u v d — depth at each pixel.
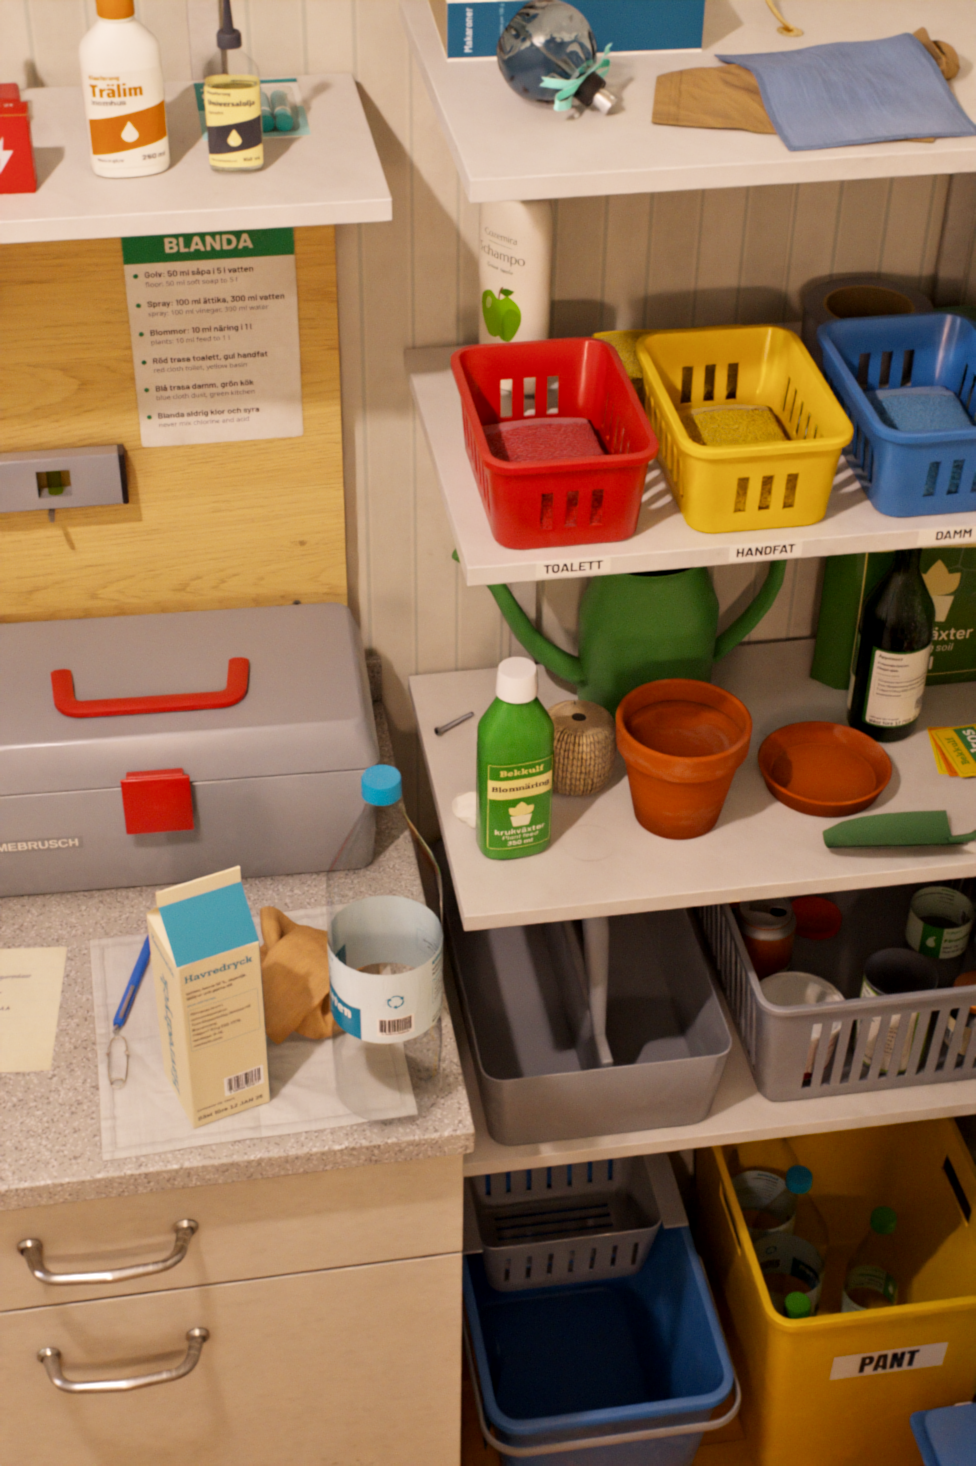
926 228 1.991
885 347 1.844
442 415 1.863
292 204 1.587
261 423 1.963
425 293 1.946
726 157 1.513
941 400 1.824
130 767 1.879
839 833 1.972
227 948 1.641
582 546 1.699
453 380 1.912
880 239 1.990
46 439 1.938
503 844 1.942
